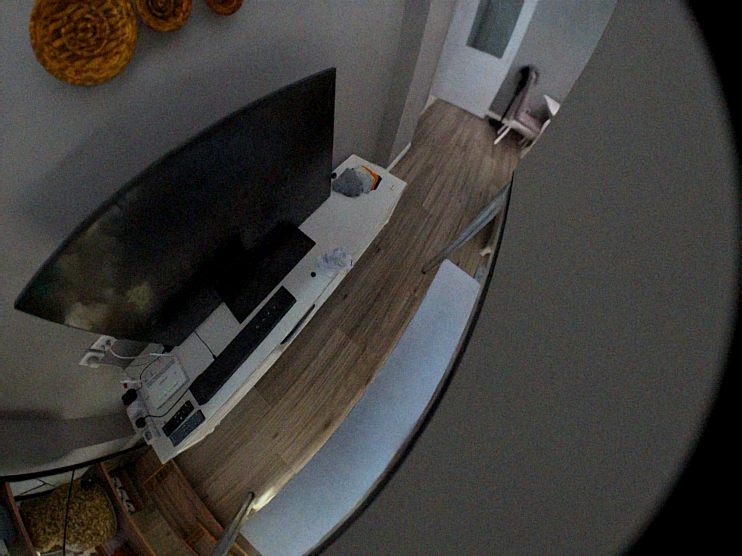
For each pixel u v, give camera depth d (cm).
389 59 103.9
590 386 7.3
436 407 27.2
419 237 146.6
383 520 15.3
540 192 32.7
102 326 37.6
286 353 110.6
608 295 9.4
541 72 162.4
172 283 51.9
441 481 14.7
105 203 28.9
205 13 33.7
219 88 48.3
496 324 26.8
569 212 20.7
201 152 39.4
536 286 22.0
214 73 44.8
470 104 251.4
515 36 147.9
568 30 101.5
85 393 54.1
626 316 6.6
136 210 34.1
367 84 102.6
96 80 23.8
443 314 94.4
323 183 92.4
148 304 47.9
